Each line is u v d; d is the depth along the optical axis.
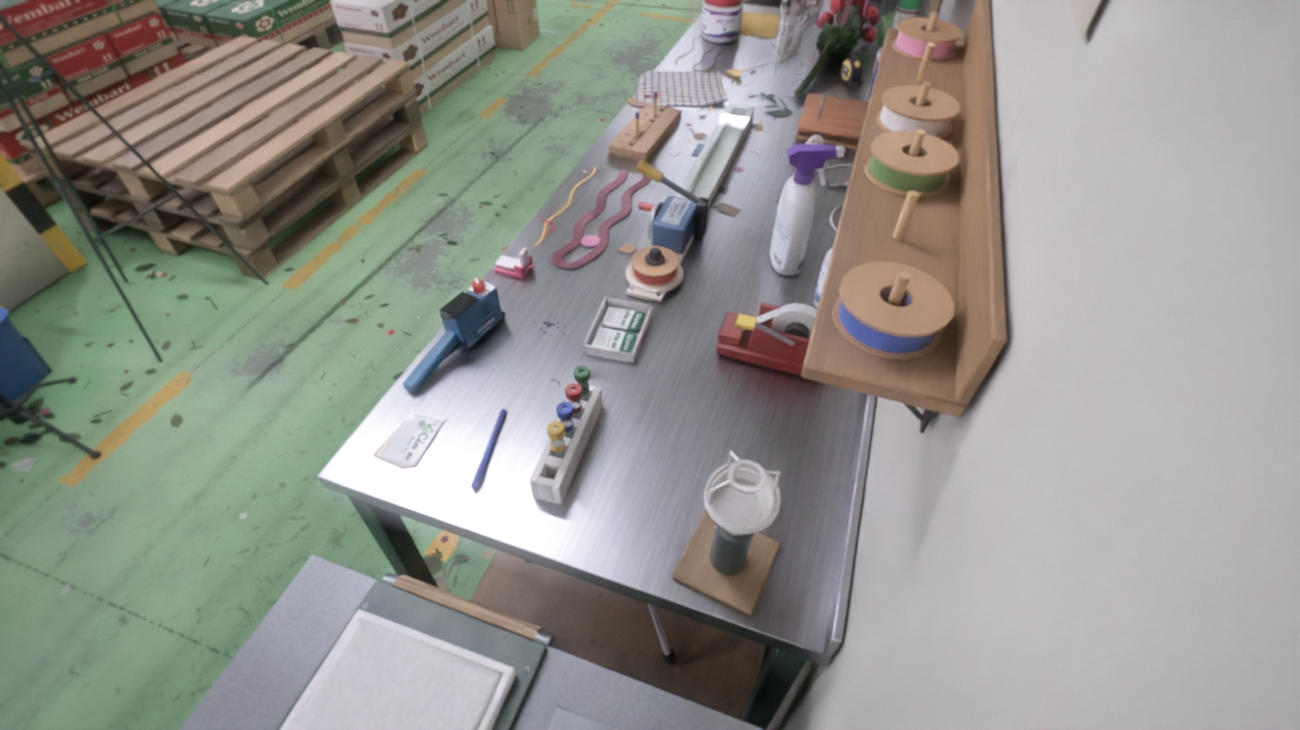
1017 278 0.456
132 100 2.796
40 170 2.919
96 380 2.238
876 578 0.654
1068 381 0.328
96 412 2.140
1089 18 0.432
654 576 0.829
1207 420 0.214
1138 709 0.210
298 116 2.731
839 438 0.984
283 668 0.823
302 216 2.930
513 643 0.835
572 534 0.869
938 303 0.511
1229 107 0.250
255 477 1.972
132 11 3.123
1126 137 0.337
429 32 3.486
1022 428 0.373
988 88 0.689
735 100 1.778
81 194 2.695
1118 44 0.382
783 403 1.031
